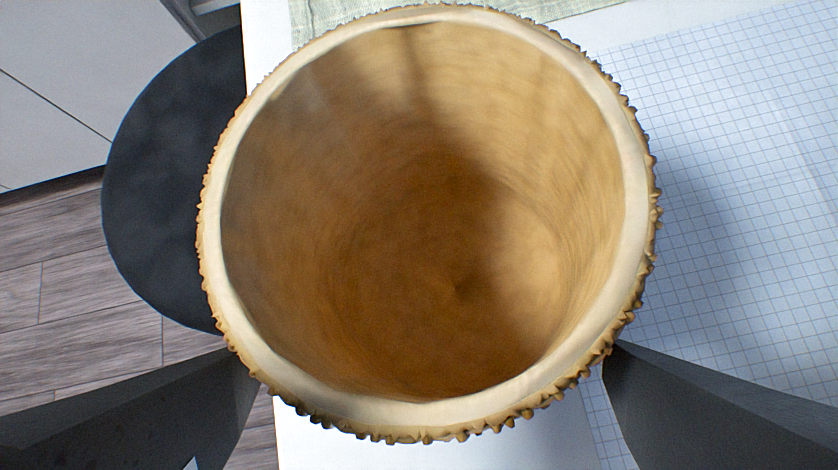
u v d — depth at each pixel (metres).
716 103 0.193
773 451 0.058
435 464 0.171
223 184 0.097
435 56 0.111
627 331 0.173
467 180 0.176
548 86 0.102
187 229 0.427
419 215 0.187
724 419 0.066
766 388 0.069
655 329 0.172
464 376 0.166
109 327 1.040
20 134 0.917
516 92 0.113
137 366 1.001
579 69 0.091
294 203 0.127
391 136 0.143
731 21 0.203
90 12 0.701
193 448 0.084
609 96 0.088
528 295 0.173
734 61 0.198
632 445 0.090
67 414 0.064
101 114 0.910
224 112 0.460
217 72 0.477
